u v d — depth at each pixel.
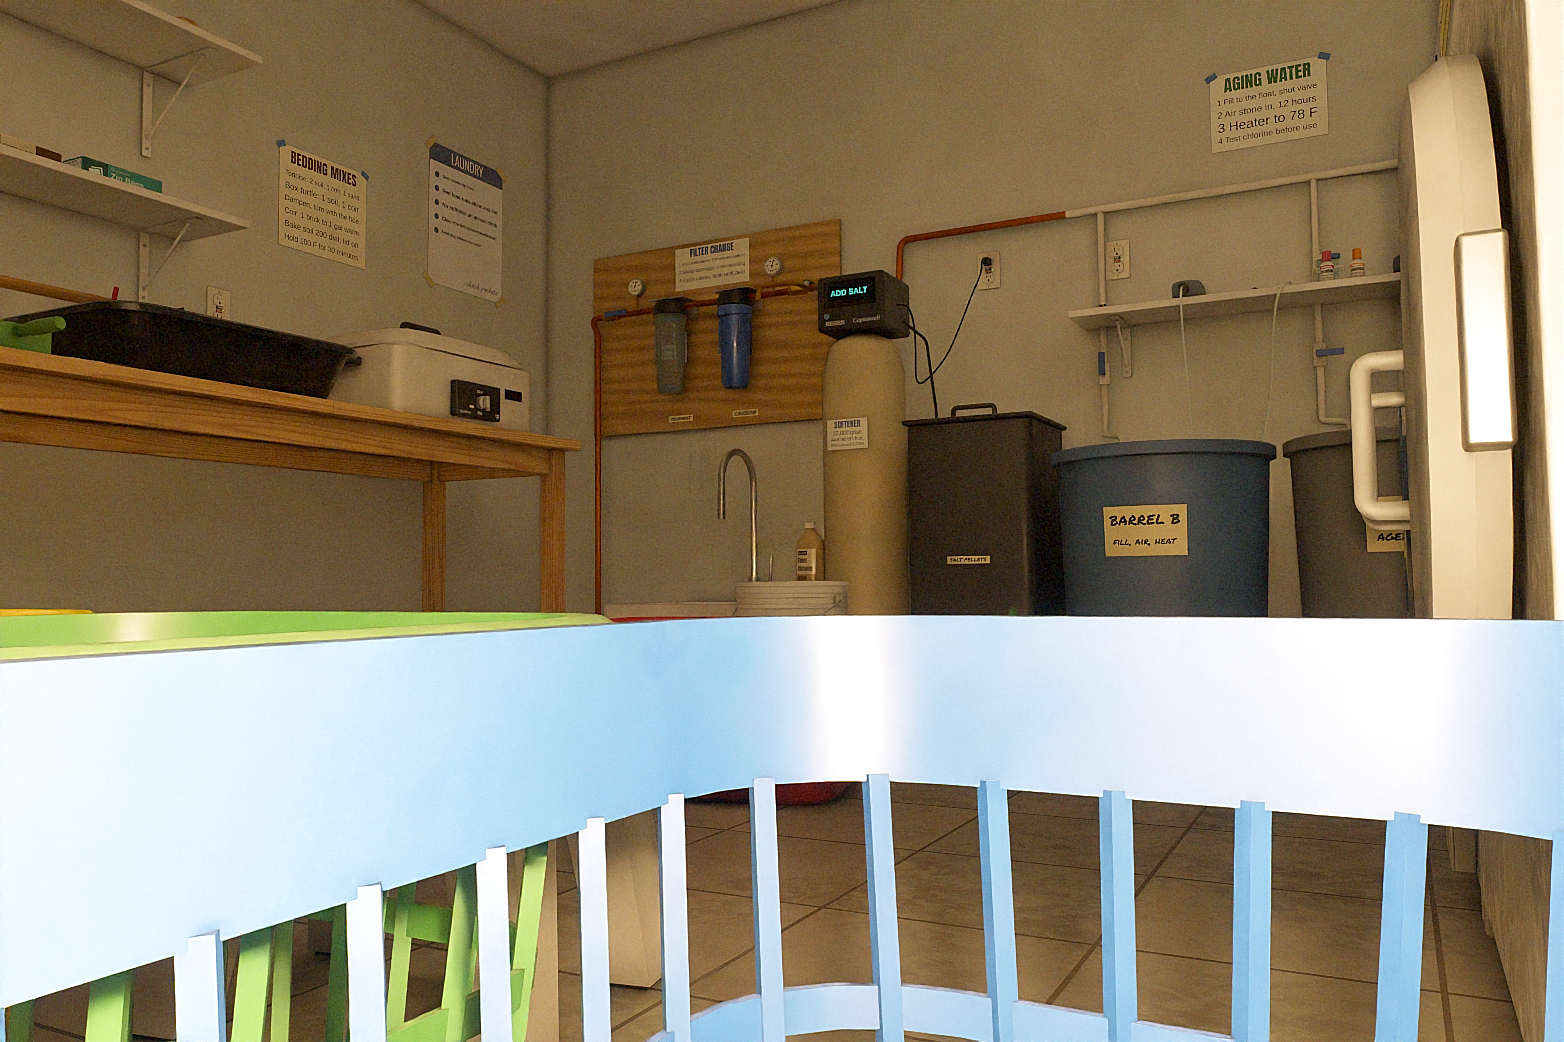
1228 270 3.272
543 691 0.282
